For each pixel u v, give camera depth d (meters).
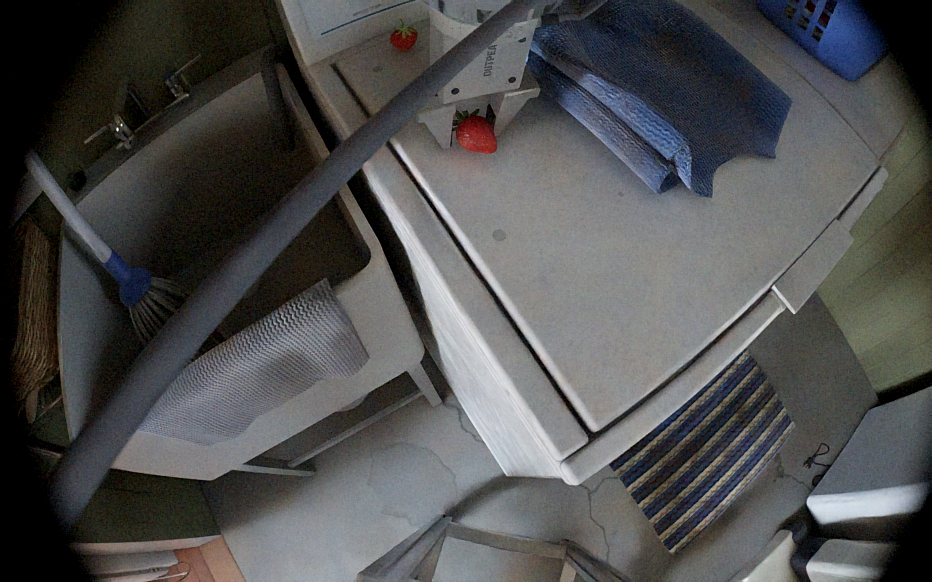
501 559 1.039
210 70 0.563
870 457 0.856
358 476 1.128
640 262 0.343
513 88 0.308
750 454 1.121
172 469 0.485
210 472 0.581
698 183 0.359
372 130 0.075
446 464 1.146
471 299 0.334
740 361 1.241
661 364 0.309
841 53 0.461
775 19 0.544
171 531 0.802
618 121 0.346
